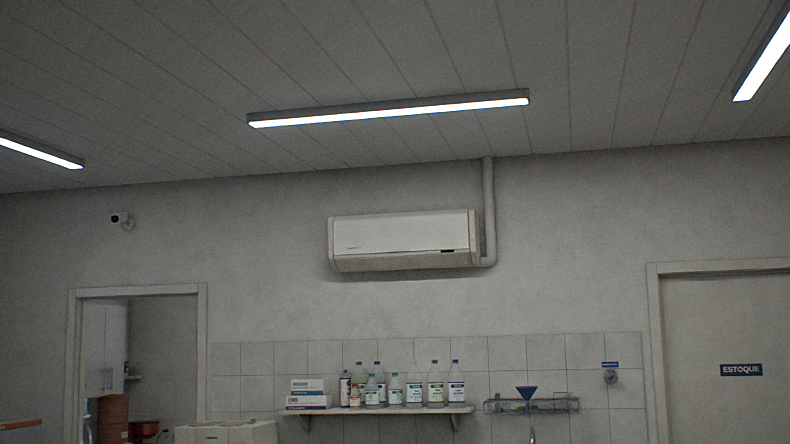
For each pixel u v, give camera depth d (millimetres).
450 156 4406
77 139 3864
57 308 4899
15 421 4511
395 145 4135
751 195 4134
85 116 3494
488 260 4320
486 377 4281
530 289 4307
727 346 4117
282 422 4485
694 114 3700
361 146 4136
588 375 4171
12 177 4649
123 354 6044
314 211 4633
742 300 4133
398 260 4311
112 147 4031
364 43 2736
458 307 4376
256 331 4604
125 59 2827
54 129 3682
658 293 4164
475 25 2606
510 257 4354
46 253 4970
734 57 2961
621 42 2786
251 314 4626
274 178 4715
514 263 4345
